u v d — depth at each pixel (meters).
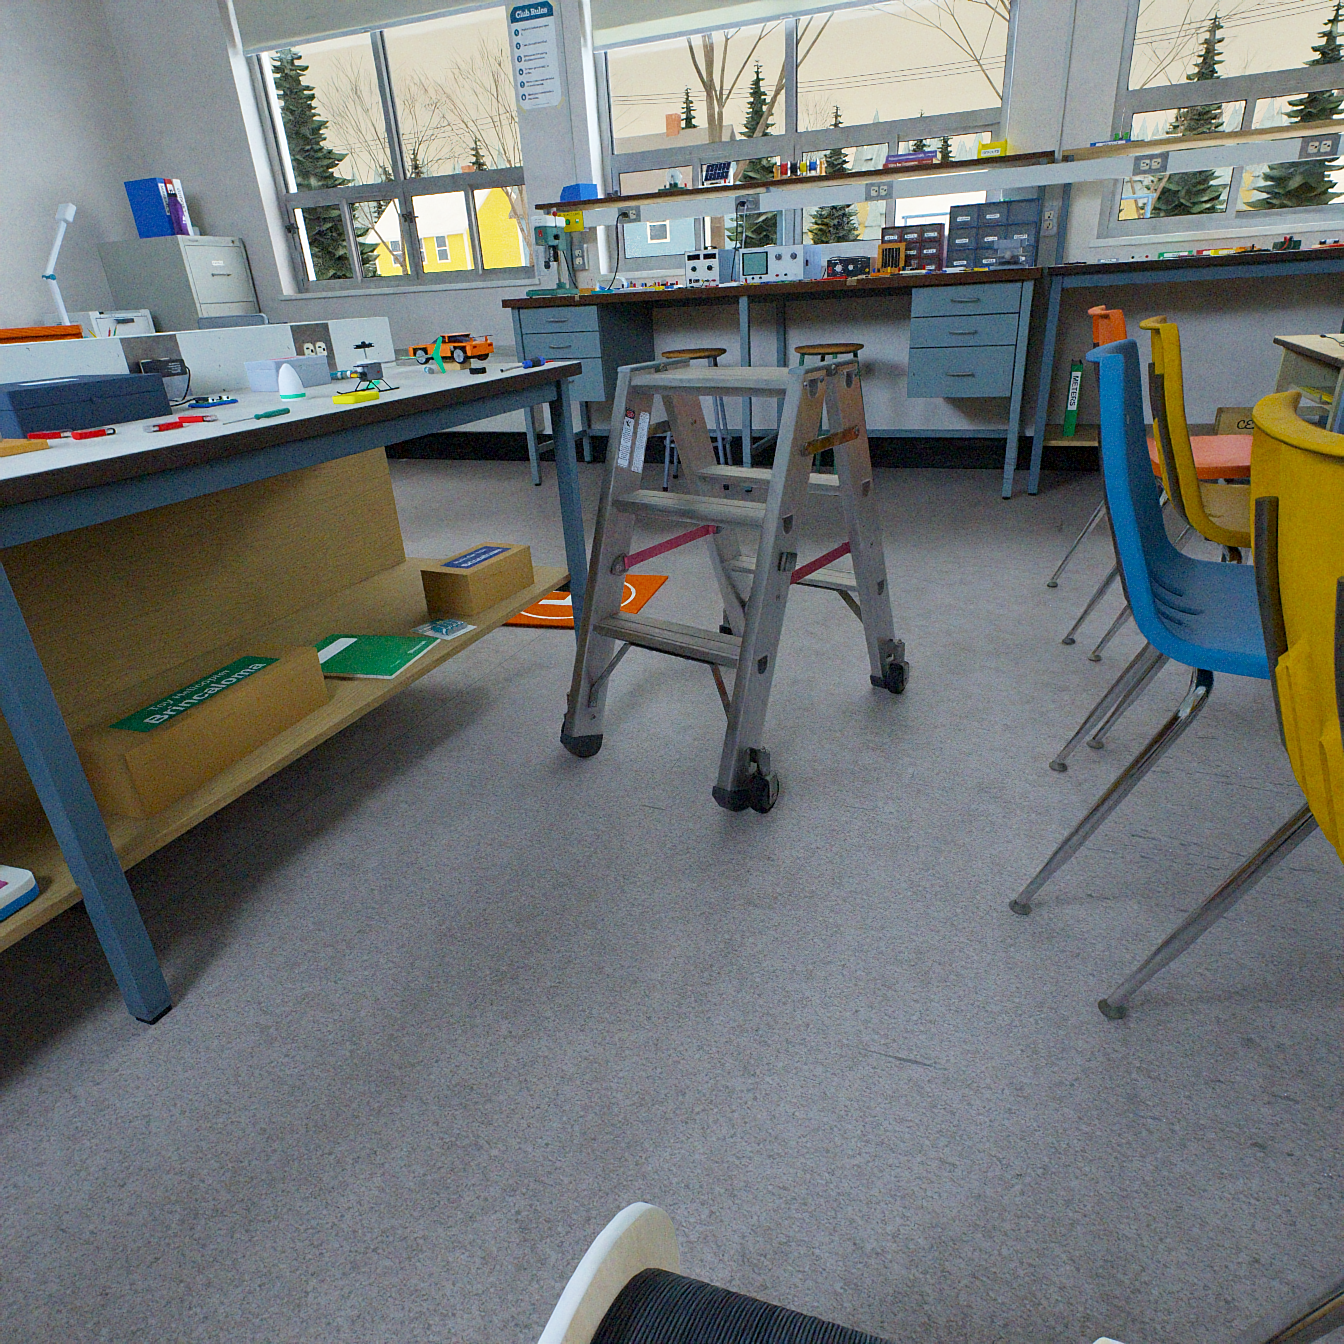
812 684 2.121
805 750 1.826
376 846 1.590
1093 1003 1.163
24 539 1.003
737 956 1.279
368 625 1.981
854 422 1.660
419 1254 0.907
